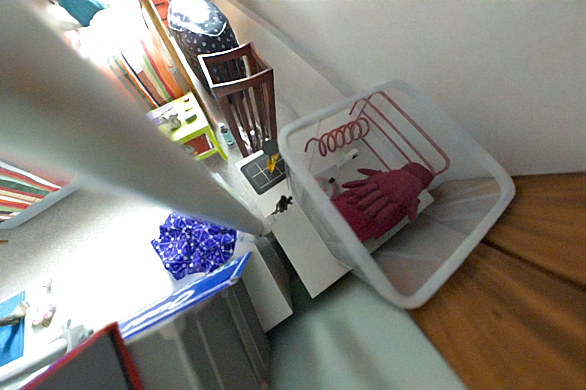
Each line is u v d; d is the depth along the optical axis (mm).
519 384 83
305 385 218
